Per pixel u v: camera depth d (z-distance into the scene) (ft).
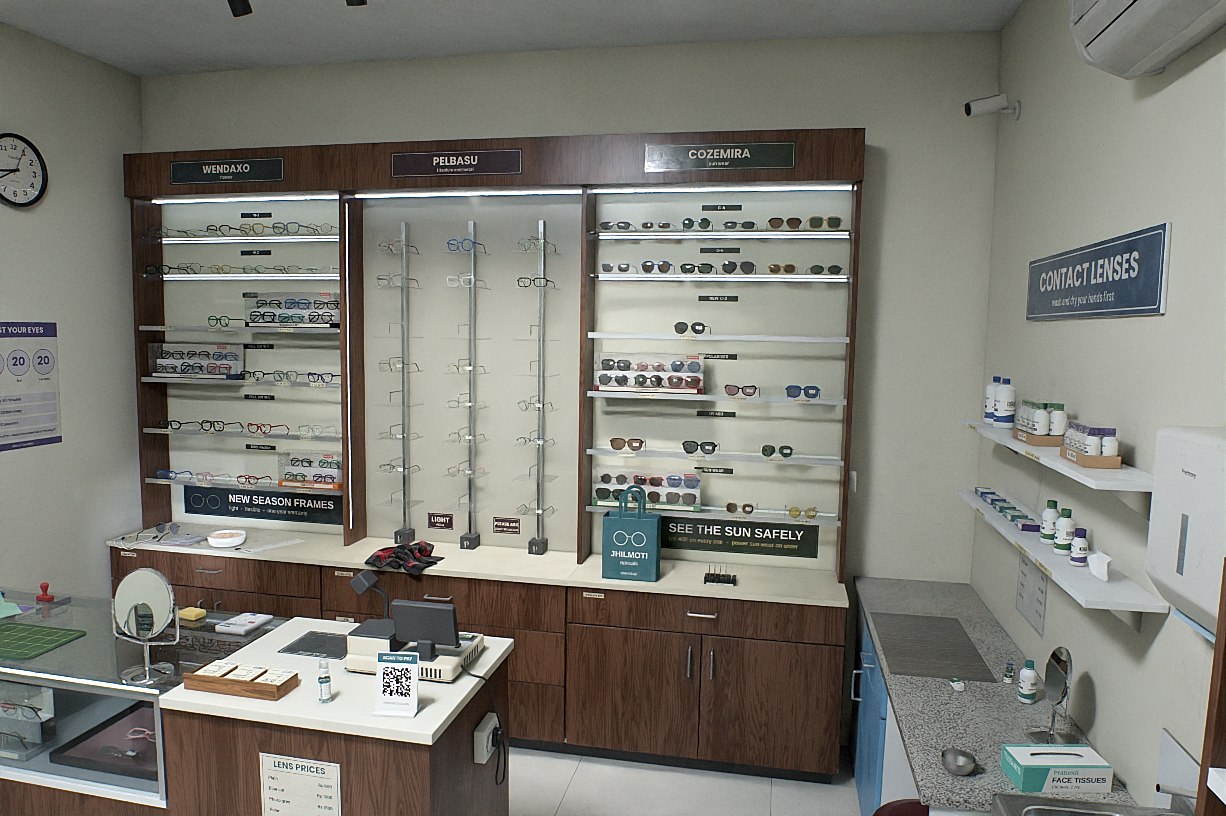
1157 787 4.634
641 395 11.203
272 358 12.914
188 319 13.155
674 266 11.314
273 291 12.800
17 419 11.055
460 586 11.210
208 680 6.392
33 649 7.111
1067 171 7.882
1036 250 8.792
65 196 11.686
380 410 12.623
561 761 11.173
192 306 13.117
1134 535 6.145
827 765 10.427
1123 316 6.493
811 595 10.369
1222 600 2.876
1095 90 7.197
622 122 11.528
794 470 11.456
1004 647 8.846
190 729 6.320
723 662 10.571
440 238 12.164
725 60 11.167
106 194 12.427
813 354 11.254
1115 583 6.014
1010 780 6.149
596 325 11.821
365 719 6.041
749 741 10.603
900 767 8.346
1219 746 2.889
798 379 11.326
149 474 13.036
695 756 10.769
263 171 11.863
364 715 6.104
